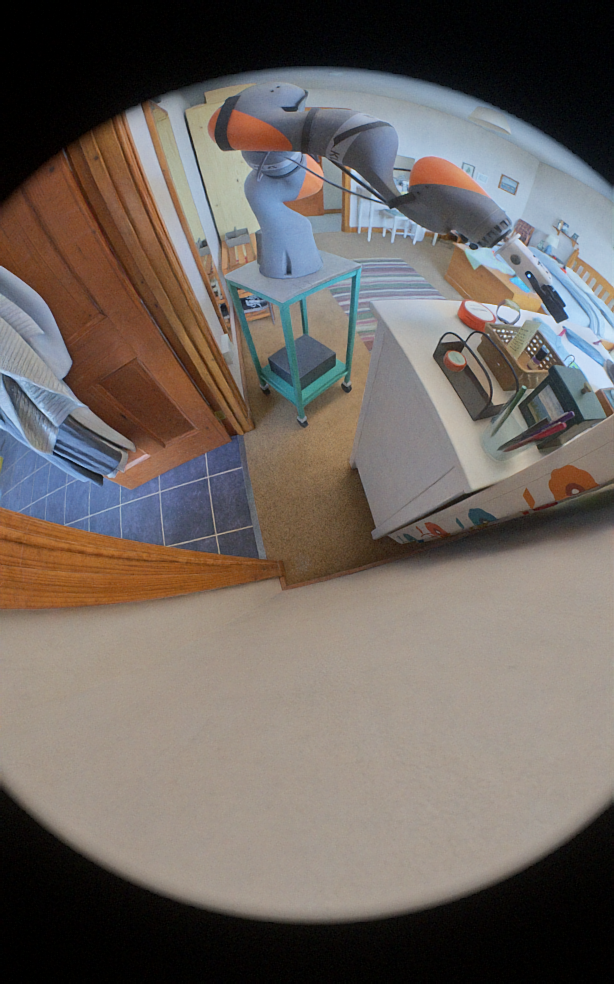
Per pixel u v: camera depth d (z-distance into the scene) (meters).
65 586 0.134
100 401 0.742
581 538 0.197
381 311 0.457
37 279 0.222
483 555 0.415
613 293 0.941
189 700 0.124
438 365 0.409
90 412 0.721
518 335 0.307
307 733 0.082
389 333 0.450
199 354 0.837
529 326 0.283
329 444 1.419
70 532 0.161
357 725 0.081
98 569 0.185
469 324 0.436
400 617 0.235
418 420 0.506
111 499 1.397
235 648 0.257
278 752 0.069
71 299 0.360
